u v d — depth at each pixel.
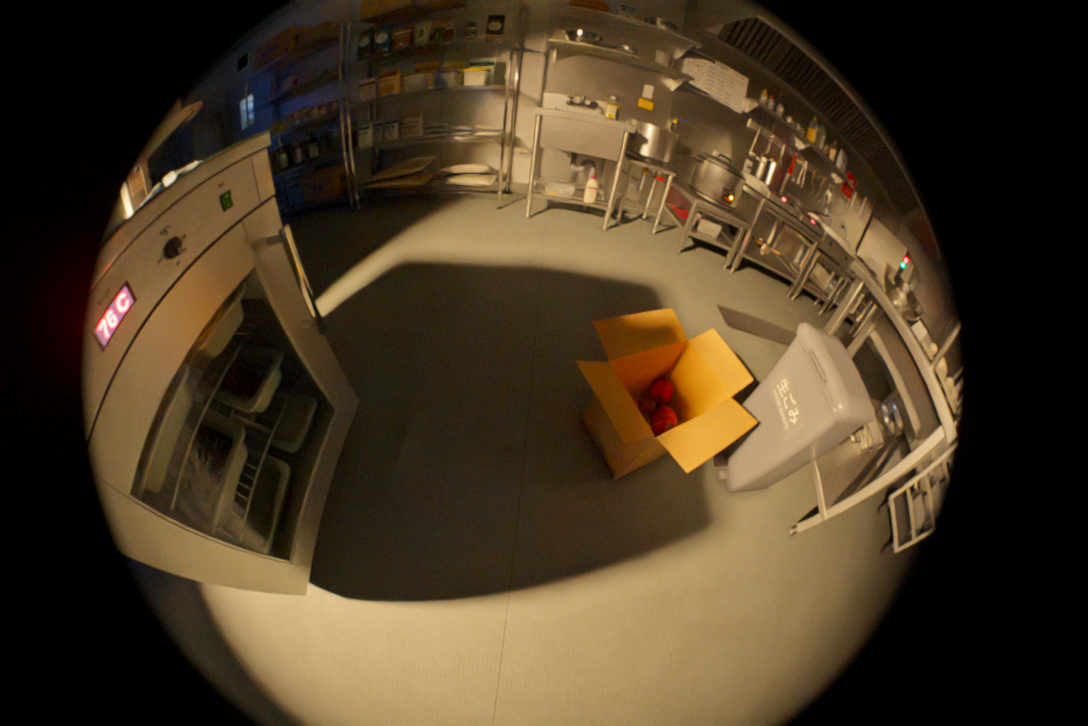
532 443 0.872
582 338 1.157
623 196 1.750
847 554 0.505
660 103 1.342
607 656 0.482
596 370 0.672
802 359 0.521
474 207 1.921
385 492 0.732
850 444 0.678
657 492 0.793
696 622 0.519
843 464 0.619
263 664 0.249
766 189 1.219
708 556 0.654
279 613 0.410
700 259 1.821
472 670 0.447
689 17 0.539
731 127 1.289
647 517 0.744
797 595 0.480
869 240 1.222
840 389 0.376
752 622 0.470
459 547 0.667
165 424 0.181
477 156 1.935
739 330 1.341
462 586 0.601
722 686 0.328
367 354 1.023
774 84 0.717
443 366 1.018
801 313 1.693
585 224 1.871
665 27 0.650
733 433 0.585
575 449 0.870
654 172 1.855
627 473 0.829
